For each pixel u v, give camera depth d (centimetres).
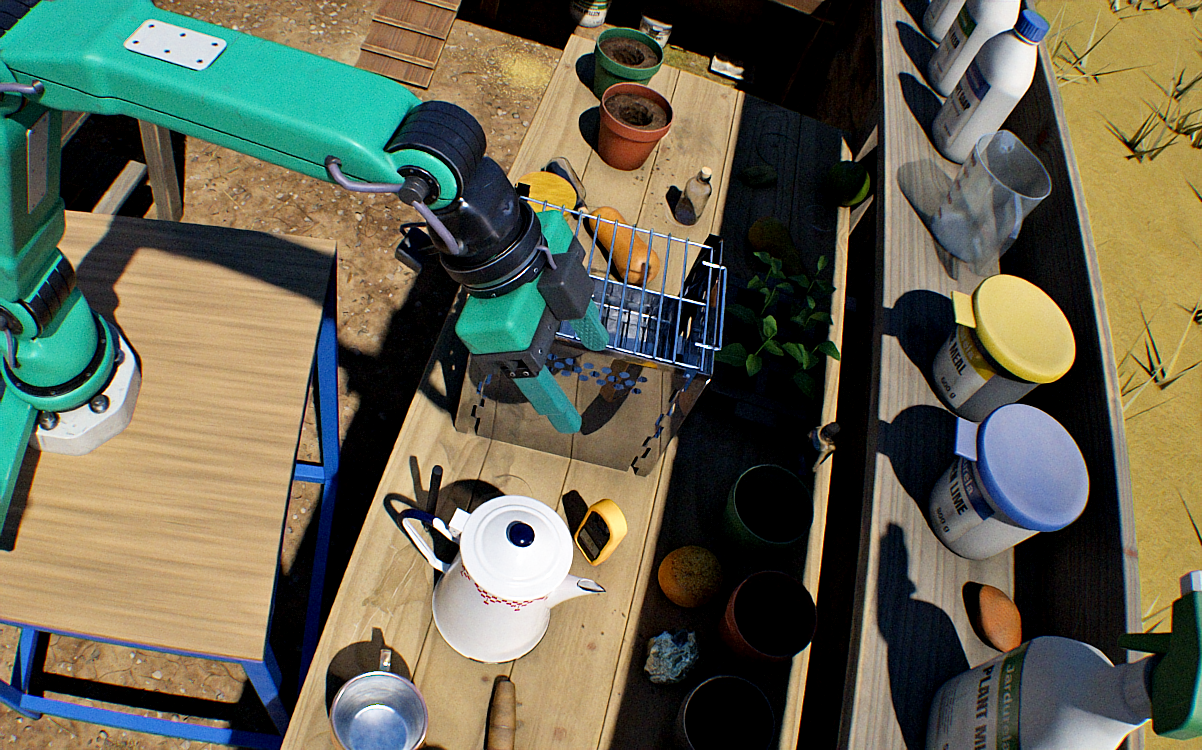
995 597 66.2
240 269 114.3
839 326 129.9
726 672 98.3
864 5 248.3
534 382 62.3
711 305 98.4
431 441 105.6
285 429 104.0
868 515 71.0
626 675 95.8
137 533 93.0
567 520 104.2
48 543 89.5
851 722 60.7
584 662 95.6
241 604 91.9
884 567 68.0
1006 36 86.4
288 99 51.0
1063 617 65.3
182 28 52.1
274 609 173.5
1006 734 50.8
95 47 49.4
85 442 94.3
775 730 95.8
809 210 141.9
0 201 63.0
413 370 210.4
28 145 60.8
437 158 51.4
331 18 272.2
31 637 144.8
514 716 88.7
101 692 155.3
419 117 52.5
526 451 107.7
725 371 119.9
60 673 154.8
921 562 68.9
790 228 138.6
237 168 230.2
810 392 114.6
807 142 151.4
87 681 155.6
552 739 90.3
